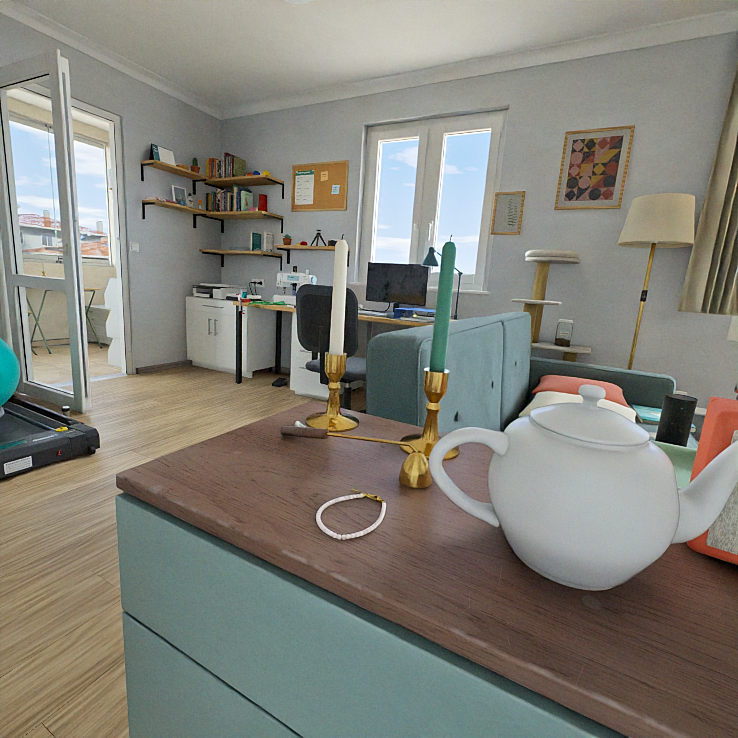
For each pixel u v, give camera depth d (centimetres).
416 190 333.1
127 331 363.3
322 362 234.8
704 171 242.4
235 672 36.7
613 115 259.4
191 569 37.7
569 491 27.8
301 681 32.7
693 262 243.4
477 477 47.6
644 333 267.8
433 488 44.3
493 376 138.1
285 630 32.8
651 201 227.5
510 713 24.4
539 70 275.2
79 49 296.7
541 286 278.7
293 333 328.2
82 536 146.4
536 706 23.7
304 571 31.7
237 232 423.0
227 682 37.5
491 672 25.6
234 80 343.6
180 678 41.2
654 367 267.7
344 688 30.6
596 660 24.6
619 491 26.9
